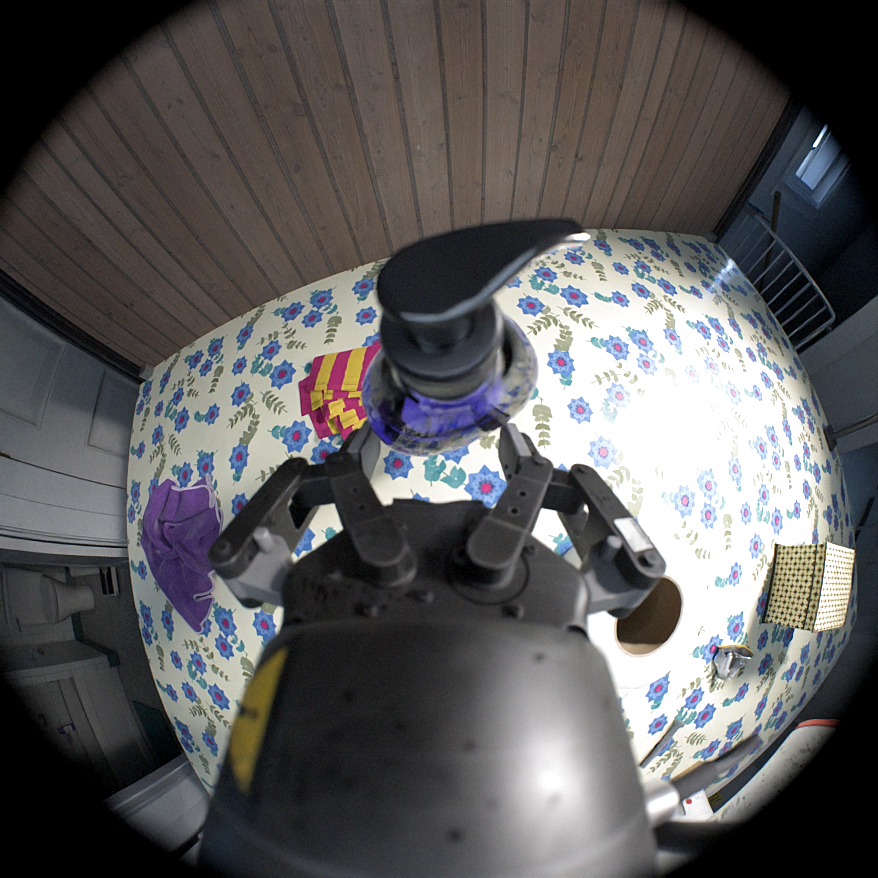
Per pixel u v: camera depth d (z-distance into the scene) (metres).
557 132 0.264
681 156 0.261
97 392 0.563
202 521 0.330
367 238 0.417
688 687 0.201
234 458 0.370
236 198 0.261
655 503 0.299
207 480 0.352
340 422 0.358
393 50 0.134
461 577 0.063
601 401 0.349
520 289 0.419
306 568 0.063
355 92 0.180
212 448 0.380
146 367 0.441
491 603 0.057
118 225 0.180
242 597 0.066
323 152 0.250
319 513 0.335
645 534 0.070
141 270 0.269
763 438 0.298
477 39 0.125
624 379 0.356
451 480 0.335
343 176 0.296
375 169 0.299
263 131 0.189
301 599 0.055
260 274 0.405
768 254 0.834
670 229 0.463
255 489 0.352
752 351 0.351
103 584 0.935
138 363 0.431
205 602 0.299
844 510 0.201
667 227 0.457
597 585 0.064
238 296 0.426
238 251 0.343
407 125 0.243
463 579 0.062
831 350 0.396
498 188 0.369
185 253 0.294
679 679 0.210
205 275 0.351
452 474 0.337
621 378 0.356
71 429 0.439
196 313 0.411
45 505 0.293
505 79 0.183
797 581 0.168
